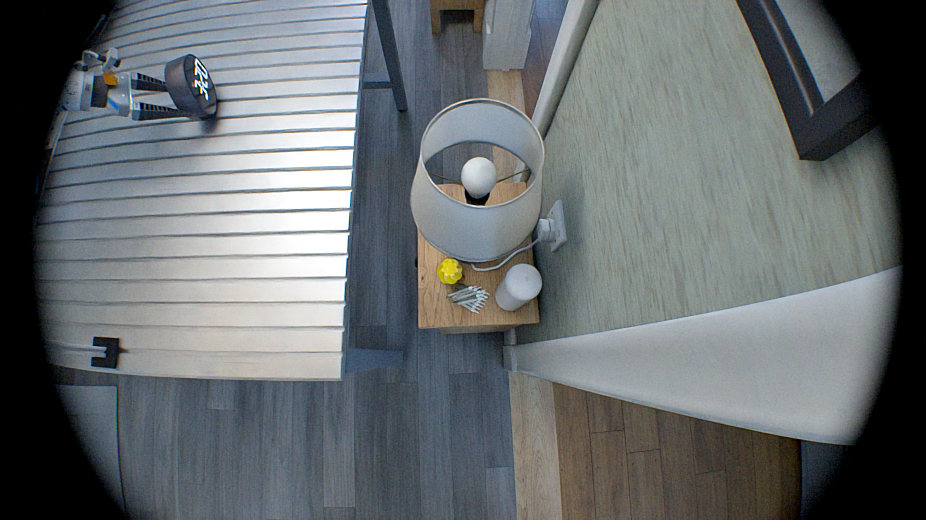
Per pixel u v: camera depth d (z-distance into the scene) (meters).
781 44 0.191
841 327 0.164
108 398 1.352
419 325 0.857
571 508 1.367
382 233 1.646
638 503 1.374
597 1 0.497
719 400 0.277
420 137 1.780
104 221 0.715
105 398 1.334
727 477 1.401
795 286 0.219
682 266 0.348
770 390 0.225
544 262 0.892
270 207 0.733
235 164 0.757
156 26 0.866
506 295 0.728
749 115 0.250
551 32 1.982
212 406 1.427
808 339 0.187
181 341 0.656
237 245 0.710
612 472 1.406
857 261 0.173
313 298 0.687
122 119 0.784
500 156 1.758
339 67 0.828
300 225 0.724
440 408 1.458
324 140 0.776
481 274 0.893
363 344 1.516
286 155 0.764
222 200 0.734
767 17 0.197
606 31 0.484
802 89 0.182
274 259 0.704
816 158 0.188
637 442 1.438
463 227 0.562
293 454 1.393
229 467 1.367
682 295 0.349
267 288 0.689
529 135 0.585
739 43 0.250
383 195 1.694
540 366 0.920
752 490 1.384
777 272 0.234
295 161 0.761
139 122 0.782
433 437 1.429
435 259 0.900
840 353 0.169
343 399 1.456
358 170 1.725
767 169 0.238
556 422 1.455
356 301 1.562
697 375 0.306
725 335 0.257
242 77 0.817
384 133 1.781
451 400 1.468
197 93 0.708
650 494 1.383
